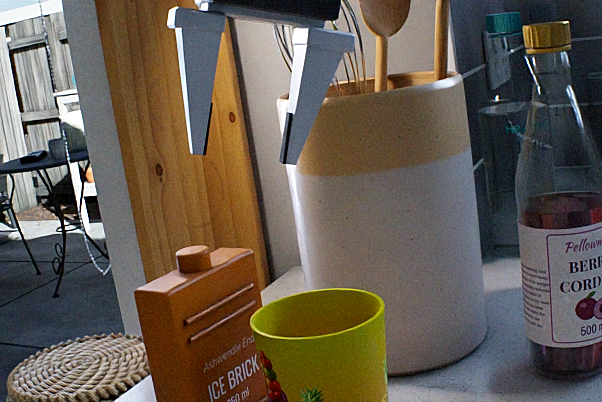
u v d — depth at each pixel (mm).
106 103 1068
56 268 4703
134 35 996
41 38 6513
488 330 710
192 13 463
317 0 463
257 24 949
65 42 6455
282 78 952
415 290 632
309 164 642
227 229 1001
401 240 624
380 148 610
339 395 449
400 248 625
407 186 616
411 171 615
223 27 469
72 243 5280
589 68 1216
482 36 967
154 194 1042
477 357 660
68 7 1060
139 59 1001
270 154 985
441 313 641
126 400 690
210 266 508
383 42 733
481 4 979
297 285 929
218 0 451
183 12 462
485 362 648
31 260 4991
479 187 910
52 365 858
